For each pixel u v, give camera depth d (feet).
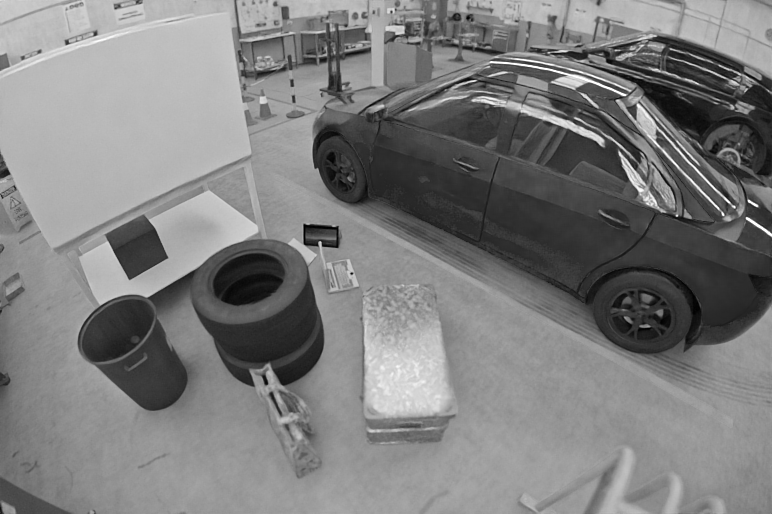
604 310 6.702
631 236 5.656
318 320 6.691
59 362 6.267
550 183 6.437
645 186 5.414
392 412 4.825
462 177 7.654
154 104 5.331
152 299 7.879
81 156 4.730
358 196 10.458
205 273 5.730
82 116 4.482
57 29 14.036
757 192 5.711
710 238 4.750
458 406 6.018
